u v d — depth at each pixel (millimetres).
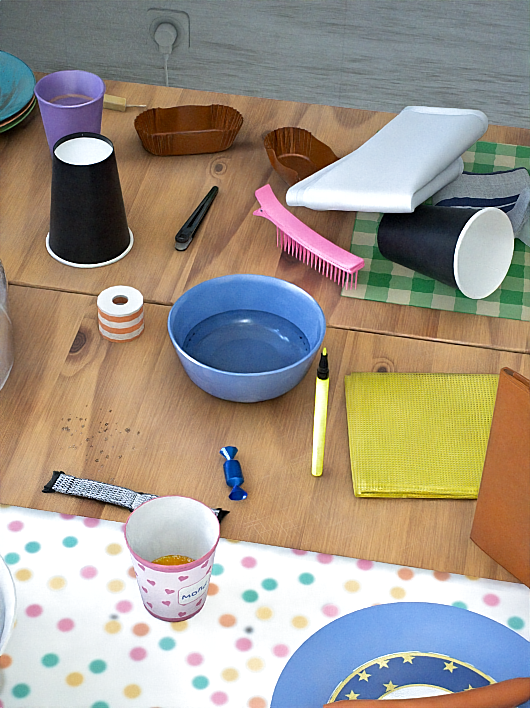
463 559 1233
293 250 1537
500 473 1181
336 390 1385
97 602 1191
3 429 1337
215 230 1568
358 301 1484
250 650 1158
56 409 1358
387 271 1520
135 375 1395
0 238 1550
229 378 1311
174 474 1300
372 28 2713
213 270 1517
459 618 1171
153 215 1586
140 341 1432
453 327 1457
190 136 1649
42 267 1515
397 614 1173
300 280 1508
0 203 1597
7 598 1100
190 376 1352
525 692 1110
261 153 1680
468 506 1278
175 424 1347
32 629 1169
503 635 1159
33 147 1679
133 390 1380
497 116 2783
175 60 2832
